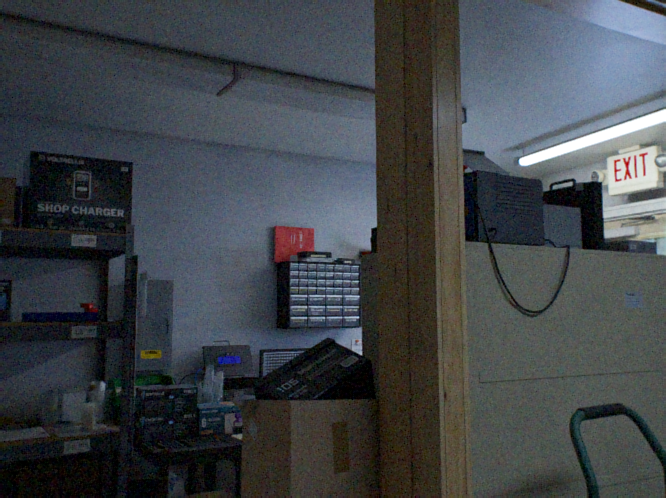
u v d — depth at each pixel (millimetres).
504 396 1762
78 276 3444
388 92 1808
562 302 1908
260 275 3961
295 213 4121
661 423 2077
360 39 2458
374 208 4427
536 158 3933
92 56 2422
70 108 3253
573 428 1561
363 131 3673
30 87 2961
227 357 3682
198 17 2274
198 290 3759
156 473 3550
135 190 3633
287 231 4045
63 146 3468
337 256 4246
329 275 4017
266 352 3772
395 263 1741
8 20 2252
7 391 3234
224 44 2497
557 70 2790
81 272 3453
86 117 3398
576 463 1873
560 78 2885
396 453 1699
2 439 2735
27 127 3390
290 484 1639
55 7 2205
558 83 2946
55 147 3448
